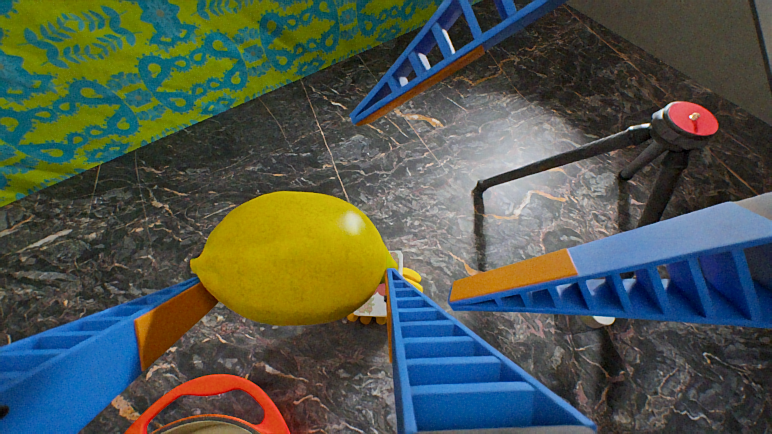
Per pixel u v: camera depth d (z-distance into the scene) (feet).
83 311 1.550
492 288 0.416
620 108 2.217
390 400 1.376
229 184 1.905
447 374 0.250
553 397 0.206
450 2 0.300
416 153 2.022
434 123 2.144
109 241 1.727
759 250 0.333
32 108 1.572
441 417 0.218
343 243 0.456
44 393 0.253
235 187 1.895
